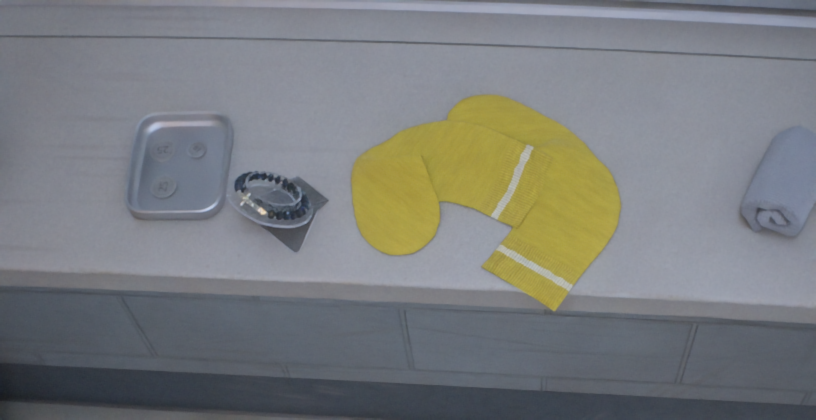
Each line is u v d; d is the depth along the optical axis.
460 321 1.678
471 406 1.948
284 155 1.097
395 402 1.957
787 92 1.102
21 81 1.145
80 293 1.684
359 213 1.066
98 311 1.732
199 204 1.076
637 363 1.757
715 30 1.133
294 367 1.862
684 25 1.137
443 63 1.130
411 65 1.131
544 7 1.146
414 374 1.853
